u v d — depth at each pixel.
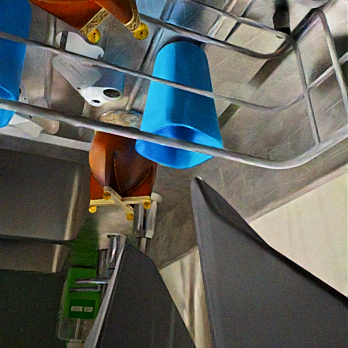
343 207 0.308
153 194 0.611
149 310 0.104
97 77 0.322
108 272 0.901
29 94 0.395
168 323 0.106
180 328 0.108
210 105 0.289
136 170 0.389
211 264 0.067
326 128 0.321
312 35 0.300
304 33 0.274
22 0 0.273
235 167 0.474
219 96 0.265
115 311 0.094
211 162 0.512
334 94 0.320
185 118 0.260
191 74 0.289
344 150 0.295
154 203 0.615
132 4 0.185
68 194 1.007
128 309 0.098
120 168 0.383
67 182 1.021
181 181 0.576
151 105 0.289
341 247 0.302
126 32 0.311
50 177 1.010
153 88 0.299
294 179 0.350
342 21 0.286
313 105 0.344
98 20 0.208
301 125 0.356
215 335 0.053
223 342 0.051
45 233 0.948
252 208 0.413
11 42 0.249
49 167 1.020
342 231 0.304
